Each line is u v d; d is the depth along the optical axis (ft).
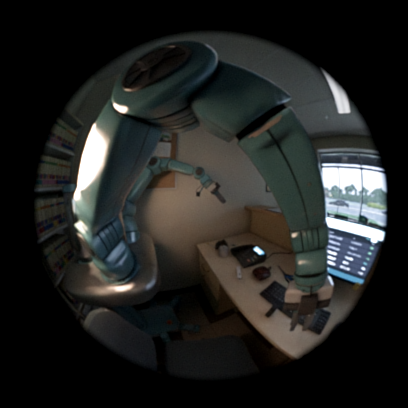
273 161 0.223
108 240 0.485
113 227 0.558
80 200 0.236
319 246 0.301
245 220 3.818
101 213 0.296
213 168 2.986
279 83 1.728
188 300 2.867
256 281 1.522
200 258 2.984
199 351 0.489
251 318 0.789
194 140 2.614
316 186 0.193
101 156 0.171
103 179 0.208
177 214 2.766
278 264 1.873
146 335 0.413
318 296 0.189
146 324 1.102
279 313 0.723
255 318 0.772
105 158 0.175
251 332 1.356
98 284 0.401
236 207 3.541
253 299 1.131
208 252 2.654
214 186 1.813
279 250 2.433
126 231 1.331
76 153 1.027
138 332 0.355
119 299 0.437
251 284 1.470
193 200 2.893
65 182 0.840
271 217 2.992
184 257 3.031
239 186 3.466
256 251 2.242
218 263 2.185
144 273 0.795
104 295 0.356
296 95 1.964
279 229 2.700
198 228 3.081
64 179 0.772
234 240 3.324
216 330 1.619
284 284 1.261
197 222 3.039
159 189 2.423
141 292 0.608
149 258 1.075
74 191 0.503
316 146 5.140
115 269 0.519
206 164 2.880
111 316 0.247
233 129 0.186
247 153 0.250
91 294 0.259
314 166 0.167
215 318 2.106
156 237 2.601
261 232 3.401
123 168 0.250
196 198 2.920
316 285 0.230
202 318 2.103
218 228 3.369
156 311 1.639
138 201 2.286
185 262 3.070
